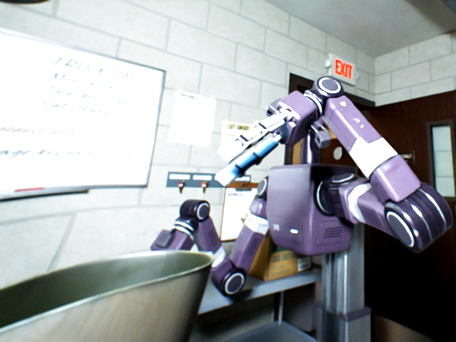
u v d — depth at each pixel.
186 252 0.546
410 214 0.508
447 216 0.522
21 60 1.279
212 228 1.009
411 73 2.767
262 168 1.963
